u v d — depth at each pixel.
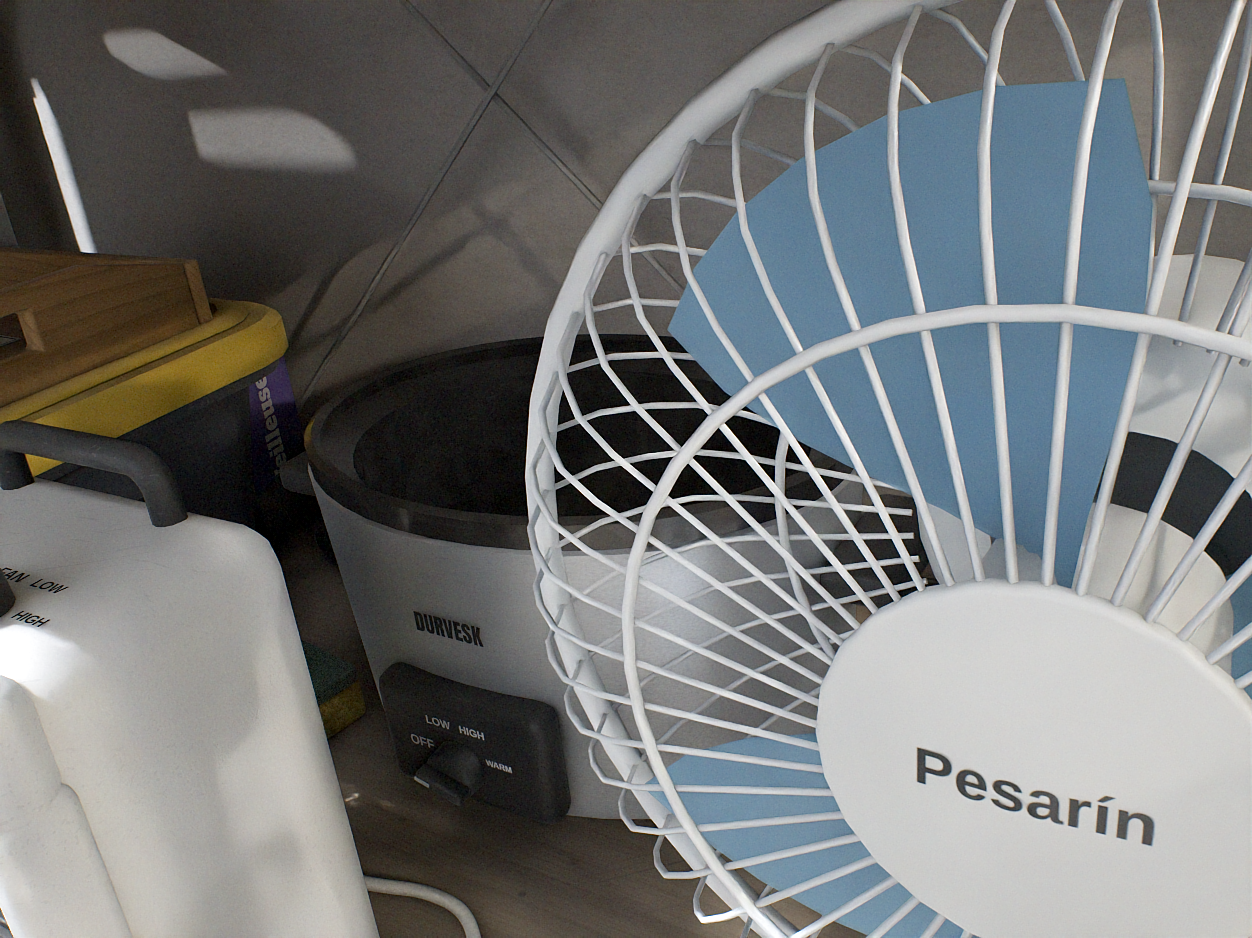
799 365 0.194
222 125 1.032
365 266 1.014
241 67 0.992
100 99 1.102
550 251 0.905
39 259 0.764
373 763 0.647
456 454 0.698
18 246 1.175
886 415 0.190
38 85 1.140
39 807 0.335
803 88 0.748
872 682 0.207
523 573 0.497
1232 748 0.177
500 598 0.508
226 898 0.401
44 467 0.604
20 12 1.109
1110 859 0.196
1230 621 0.222
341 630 0.778
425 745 0.563
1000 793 0.200
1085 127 0.163
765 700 0.533
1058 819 0.197
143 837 0.368
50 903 0.342
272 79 0.979
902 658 0.201
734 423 0.648
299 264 1.056
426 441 0.684
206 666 0.380
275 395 0.959
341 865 0.451
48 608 0.360
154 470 0.398
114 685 0.351
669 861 0.555
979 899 0.215
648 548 0.484
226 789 0.395
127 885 0.368
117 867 0.364
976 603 0.190
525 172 0.886
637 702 0.248
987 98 0.172
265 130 1.008
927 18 0.691
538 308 0.935
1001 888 0.211
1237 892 0.187
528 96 0.857
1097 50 0.166
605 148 0.841
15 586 0.375
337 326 1.064
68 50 1.096
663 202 0.835
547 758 0.525
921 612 0.196
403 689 0.555
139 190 1.128
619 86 0.815
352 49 0.922
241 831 0.403
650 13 0.780
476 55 0.865
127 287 0.660
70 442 0.414
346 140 0.965
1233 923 0.190
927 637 0.197
